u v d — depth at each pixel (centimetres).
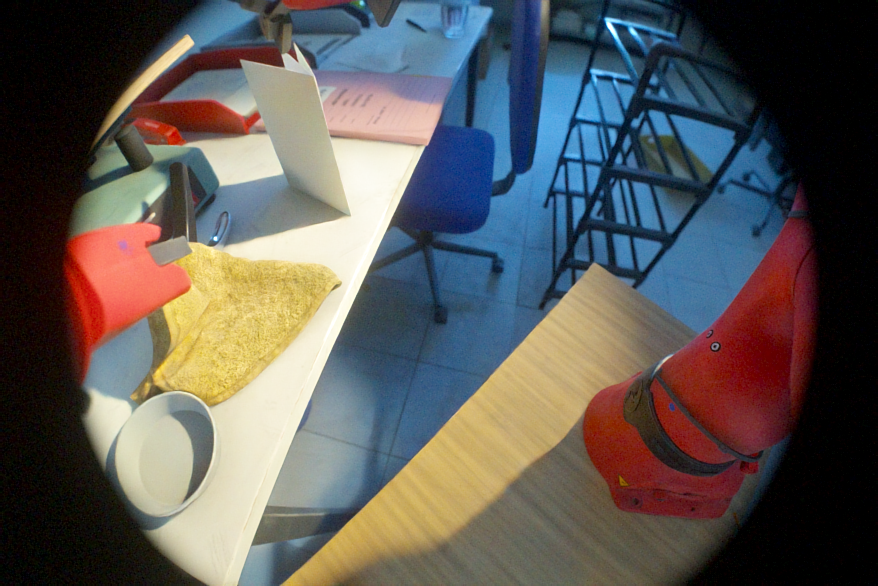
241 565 23.8
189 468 25.9
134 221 33.0
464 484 37.9
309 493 88.3
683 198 159.5
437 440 40.6
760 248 141.6
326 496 88.0
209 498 25.0
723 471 27.8
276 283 34.0
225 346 30.9
